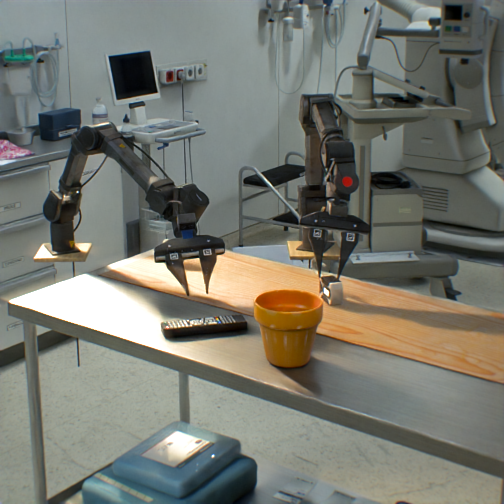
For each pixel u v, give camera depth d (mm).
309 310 1927
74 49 4729
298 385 1897
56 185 4221
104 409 3795
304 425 3636
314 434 3567
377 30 4992
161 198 2383
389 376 1929
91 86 4853
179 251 2312
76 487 2649
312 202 2666
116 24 4926
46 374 4122
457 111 4501
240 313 2280
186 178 5538
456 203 5693
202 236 2329
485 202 5590
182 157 5484
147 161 4841
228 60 5681
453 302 2324
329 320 2220
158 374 4101
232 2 5631
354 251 4680
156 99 5243
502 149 5504
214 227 5810
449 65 5547
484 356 2008
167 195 2391
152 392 3934
